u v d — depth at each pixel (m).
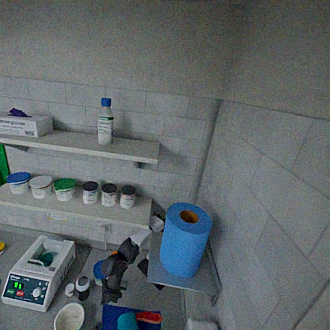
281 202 0.332
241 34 0.654
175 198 0.990
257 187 0.414
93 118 0.880
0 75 0.866
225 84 0.756
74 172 1.012
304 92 0.322
